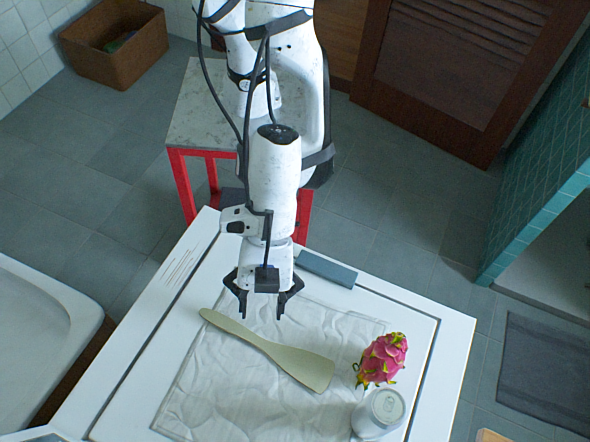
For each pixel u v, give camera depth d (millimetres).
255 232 736
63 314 1069
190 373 850
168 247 2053
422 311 956
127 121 2482
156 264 2002
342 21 3128
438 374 881
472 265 2087
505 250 1774
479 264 2067
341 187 2304
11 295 1136
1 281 1126
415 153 2465
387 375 813
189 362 861
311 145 791
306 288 962
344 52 2933
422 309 956
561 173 1481
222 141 1221
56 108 2507
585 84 1610
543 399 1759
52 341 1086
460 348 913
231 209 775
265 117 1282
